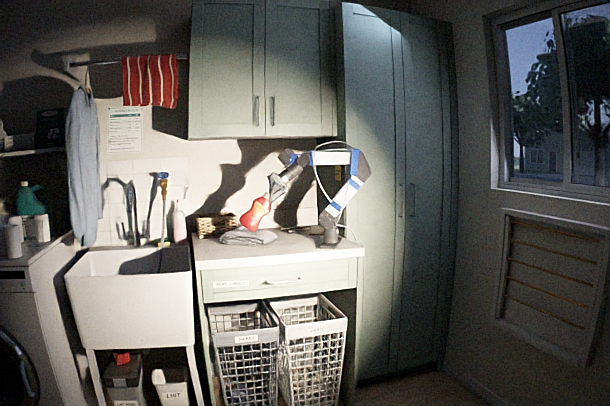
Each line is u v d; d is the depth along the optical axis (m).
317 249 1.701
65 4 1.717
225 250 1.696
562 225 1.344
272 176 1.719
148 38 1.908
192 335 1.601
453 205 2.088
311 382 1.973
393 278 2.030
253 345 2.305
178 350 2.173
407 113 1.935
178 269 1.989
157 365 2.144
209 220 1.938
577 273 1.303
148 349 1.786
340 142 1.745
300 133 1.891
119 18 1.838
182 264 1.993
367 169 1.677
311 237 1.952
